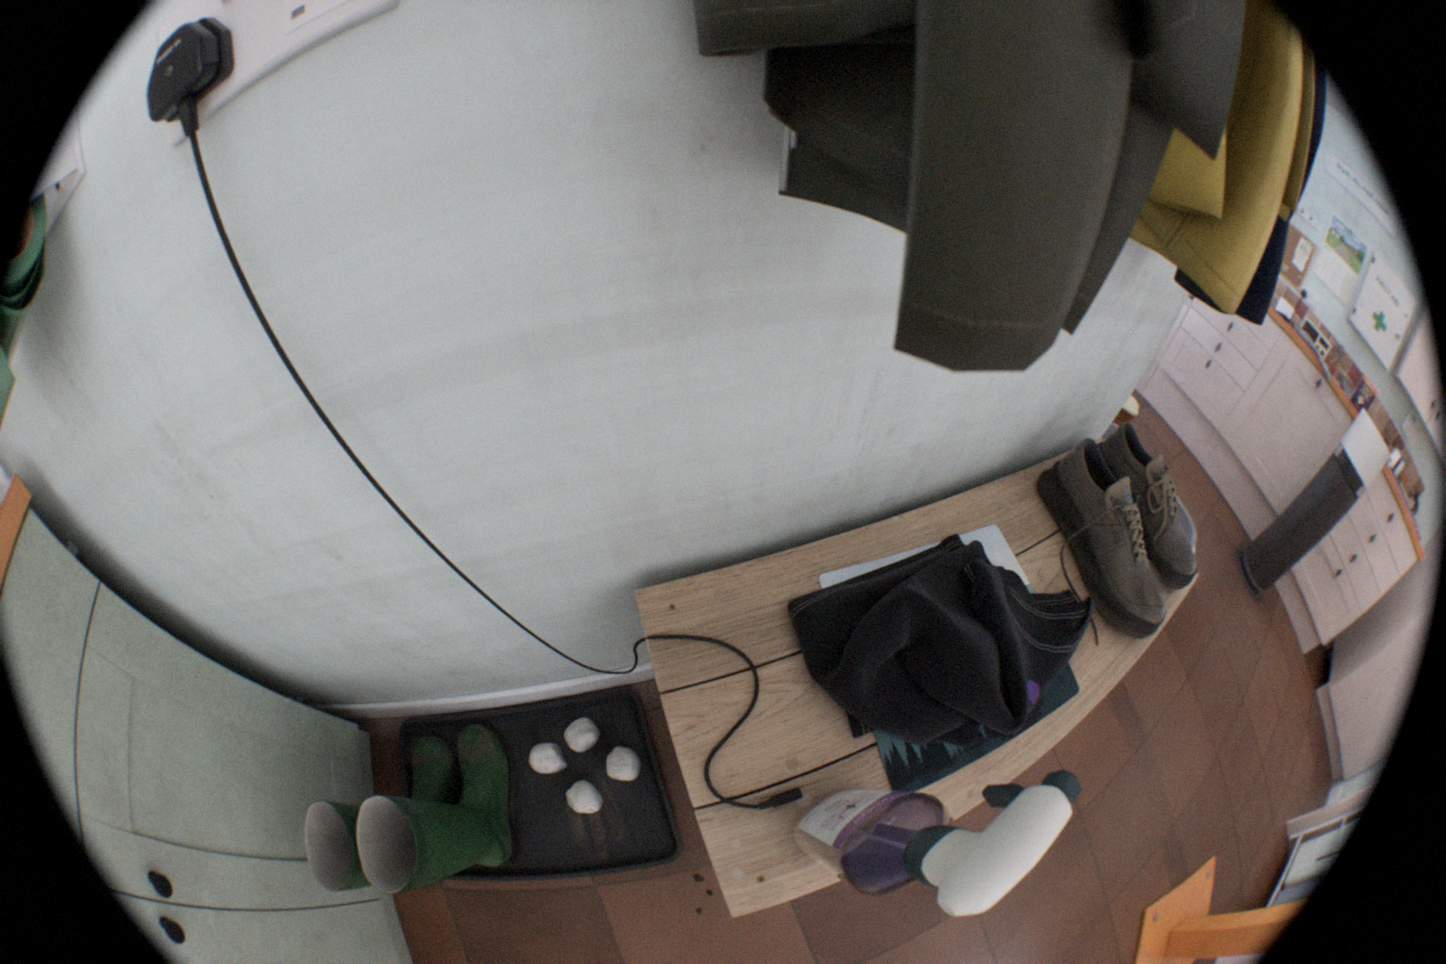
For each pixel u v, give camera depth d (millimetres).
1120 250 82
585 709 735
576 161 157
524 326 215
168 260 73
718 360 276
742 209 200
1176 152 77
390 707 609
